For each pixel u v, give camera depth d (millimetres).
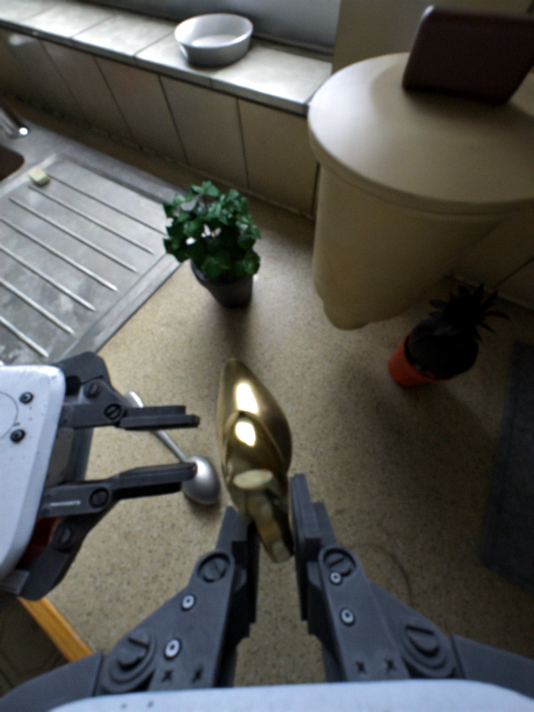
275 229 420
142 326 353
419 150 97
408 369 259
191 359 330
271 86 313
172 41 379
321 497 262
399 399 300
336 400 302
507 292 343
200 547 248
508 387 299
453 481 264
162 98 396
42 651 876
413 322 341
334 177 111
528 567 230
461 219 97
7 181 496
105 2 450
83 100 503
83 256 416
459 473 266
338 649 52
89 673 53
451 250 126
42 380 131
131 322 357
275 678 210
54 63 464
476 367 312
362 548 244
